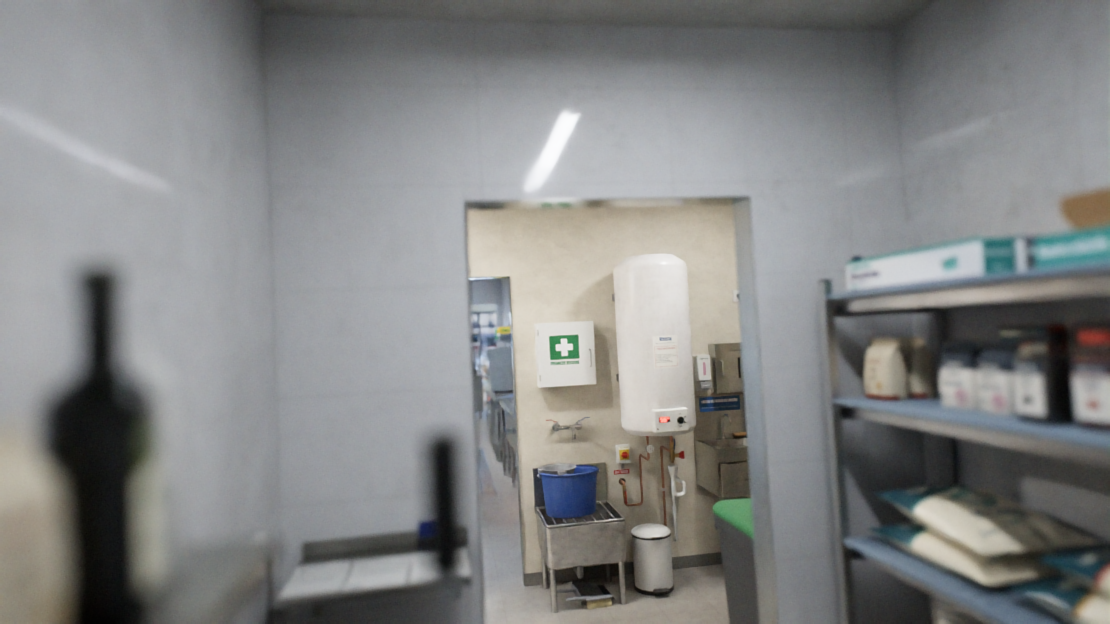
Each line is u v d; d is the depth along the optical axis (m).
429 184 1.914
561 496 3.954
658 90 2.043
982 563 1.536
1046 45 1.646
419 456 1.872
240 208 1.576
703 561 4.465
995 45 1.793
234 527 1.438
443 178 1.921
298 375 1.829
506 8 1.897
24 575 0.427
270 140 1.847
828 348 1.937
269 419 1.743
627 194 2.010
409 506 1.861
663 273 4.012
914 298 1.640
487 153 1.946
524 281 4.366
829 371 1.935
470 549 1.882
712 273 4.585
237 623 1.435
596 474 4.071
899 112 2.170
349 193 1.875
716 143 2.066
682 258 4.554
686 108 2.055
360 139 1.888
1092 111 1.538
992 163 1.816
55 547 0.459
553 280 4.398
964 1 1.891
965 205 1.914
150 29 1.132
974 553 1.572
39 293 0.793
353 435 1.845
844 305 1.927
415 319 1.888
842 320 2.107
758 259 2.070
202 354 1.295
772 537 2.033
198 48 1.353
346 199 1.873
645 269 4.016
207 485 1.293
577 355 4.266
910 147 2.126
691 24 2.056
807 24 2.101
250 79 1.712
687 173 2.046
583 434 4.381
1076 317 1.597
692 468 4.493
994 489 1.859
